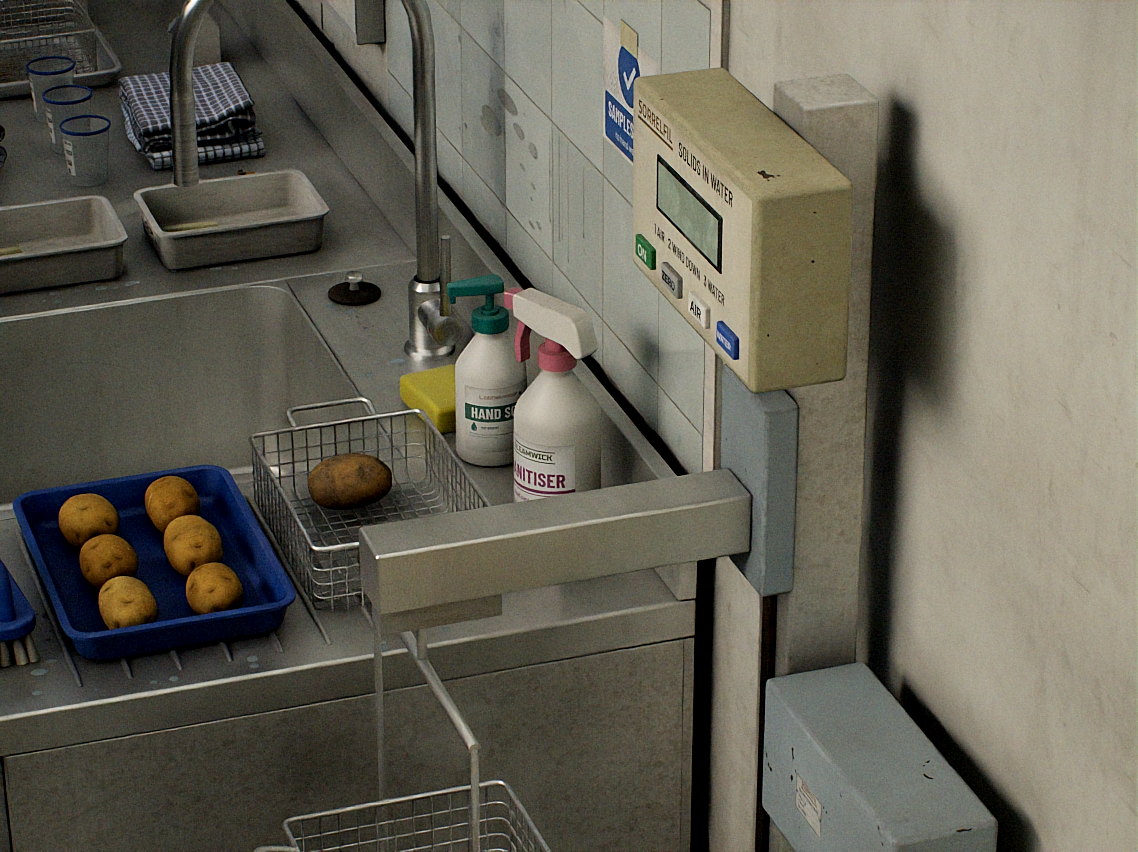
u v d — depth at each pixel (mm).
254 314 3575
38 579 2959
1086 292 2146
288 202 3740
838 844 2402
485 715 2914
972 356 2336
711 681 2996
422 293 3362
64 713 2767
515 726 2931
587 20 3026
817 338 2290
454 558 2386
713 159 2294
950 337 2368
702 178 2319
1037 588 2289
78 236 3669
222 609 2860
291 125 3996
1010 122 2217
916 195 2388
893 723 2442
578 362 3150
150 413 3579
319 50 3948
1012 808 2386
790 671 2528
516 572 2410
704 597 2980
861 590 2609
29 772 2780
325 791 2892
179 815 2851
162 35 4296
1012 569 2325
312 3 4049
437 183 3638
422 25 3239
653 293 2965
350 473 3046
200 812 2857
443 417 3220
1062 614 2256
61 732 2774
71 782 2799
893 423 2495
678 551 2450
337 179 3837
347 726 2870
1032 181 2198
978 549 2377
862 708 2461
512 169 3328
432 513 3068
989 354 2308
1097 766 2237
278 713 2840
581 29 3047
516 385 3139
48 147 3934
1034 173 2194
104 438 3572
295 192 3732
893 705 2465
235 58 4214
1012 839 2394
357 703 2863
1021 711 2346
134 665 2829
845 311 2289
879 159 2443
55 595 2861
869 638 2608
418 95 3274
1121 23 2040
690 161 2338
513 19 3247
